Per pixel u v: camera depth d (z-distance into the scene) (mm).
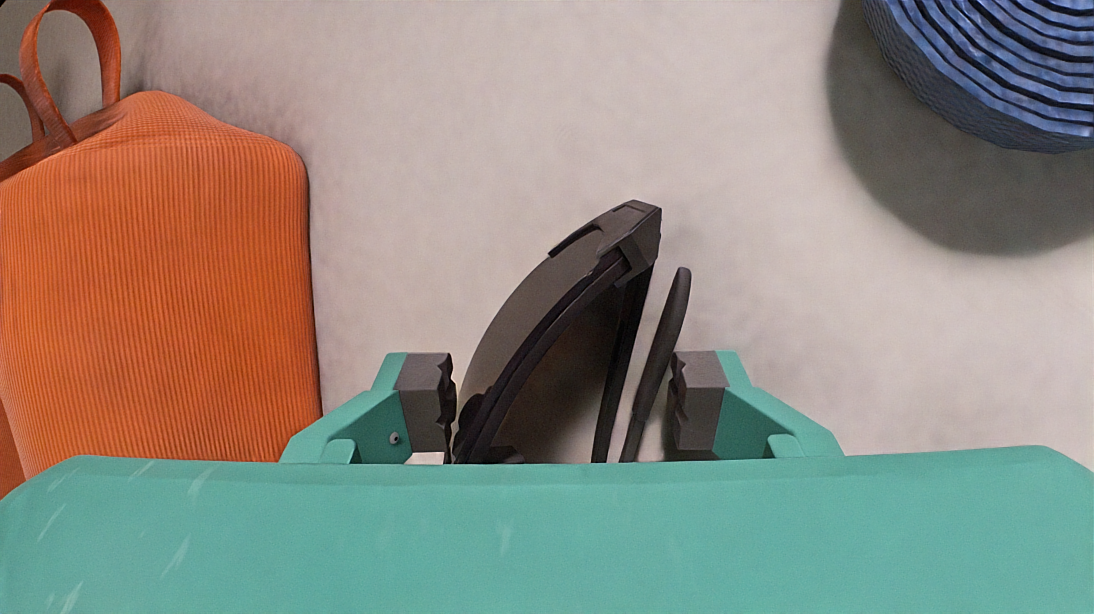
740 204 131
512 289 161
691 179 134
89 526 68
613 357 146
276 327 178
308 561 68
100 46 190
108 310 136
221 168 152
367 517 74
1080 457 113
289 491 77
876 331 126
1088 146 90
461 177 158
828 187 123
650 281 145
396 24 154
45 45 253
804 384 136
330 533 72
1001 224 109
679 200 137
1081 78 76
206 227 154
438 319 173
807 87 119
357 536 72
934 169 113
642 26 129
